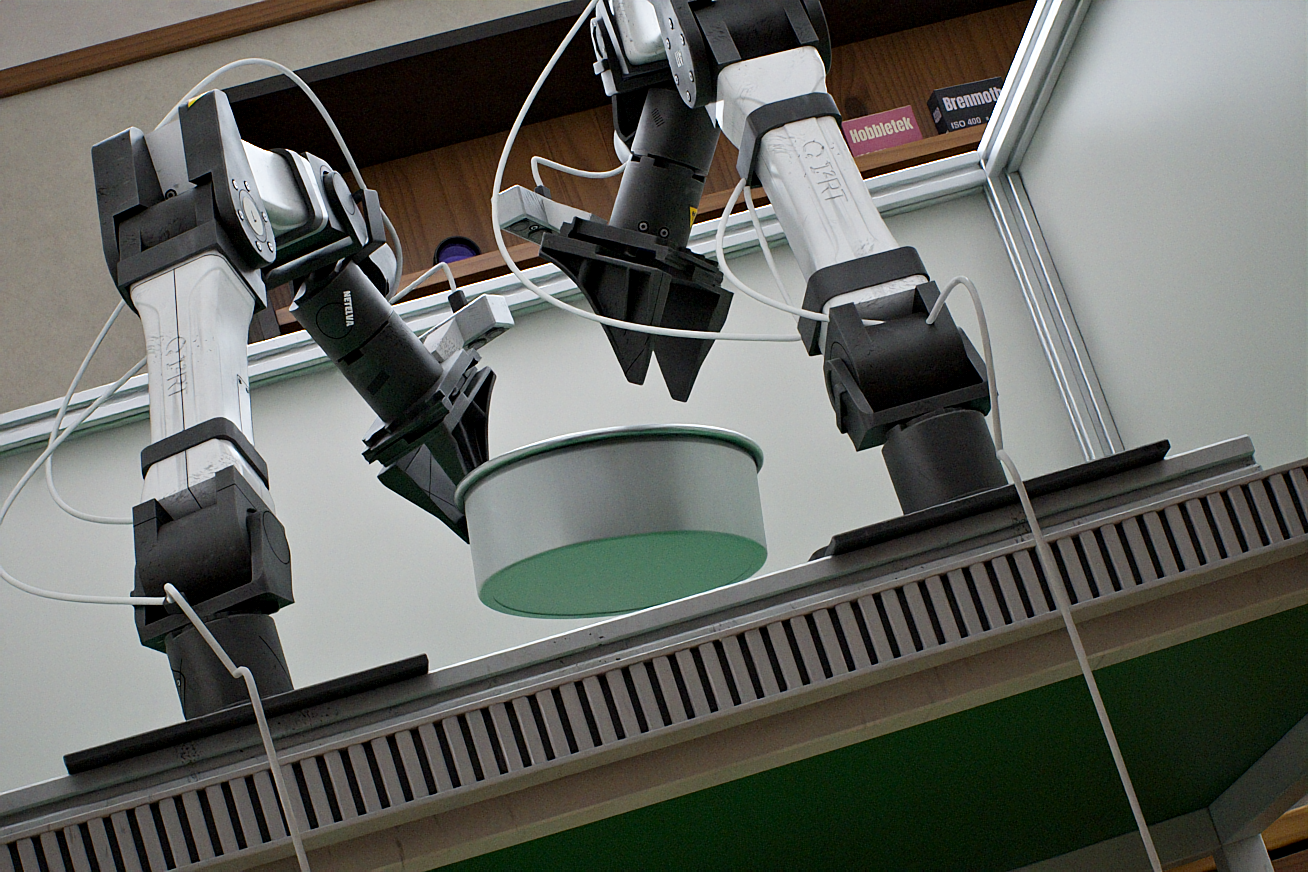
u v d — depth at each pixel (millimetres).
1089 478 1701
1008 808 2286
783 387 2762
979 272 2811
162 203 1925
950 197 2822
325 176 2167
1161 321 2552
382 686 1640
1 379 3276
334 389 2733
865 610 1627
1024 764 2132
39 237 3331
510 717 1599
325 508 2698
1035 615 1633
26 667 2634
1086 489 1701
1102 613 1659
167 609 1716
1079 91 2592
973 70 3465
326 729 1635
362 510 2699
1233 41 2233
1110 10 2464
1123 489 1703
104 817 1567
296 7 3428
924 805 2157
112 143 1960
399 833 1613
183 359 1830
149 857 1559
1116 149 2543
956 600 1633
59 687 2631
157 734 1607
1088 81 2563
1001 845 2445
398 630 2667
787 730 1644
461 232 3355
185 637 1700
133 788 1618
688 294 2223
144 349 3299
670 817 1909
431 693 1641
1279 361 2319
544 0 3467
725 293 2215
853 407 1788
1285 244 2244
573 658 1657
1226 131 2296
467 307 2280
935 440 1761
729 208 1902
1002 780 2164
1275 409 2353
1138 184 2515
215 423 1783
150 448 1793
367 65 3147
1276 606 1703
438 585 2683
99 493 2688
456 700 1640
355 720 1638
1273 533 1656
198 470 1768
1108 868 2594
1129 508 1699
